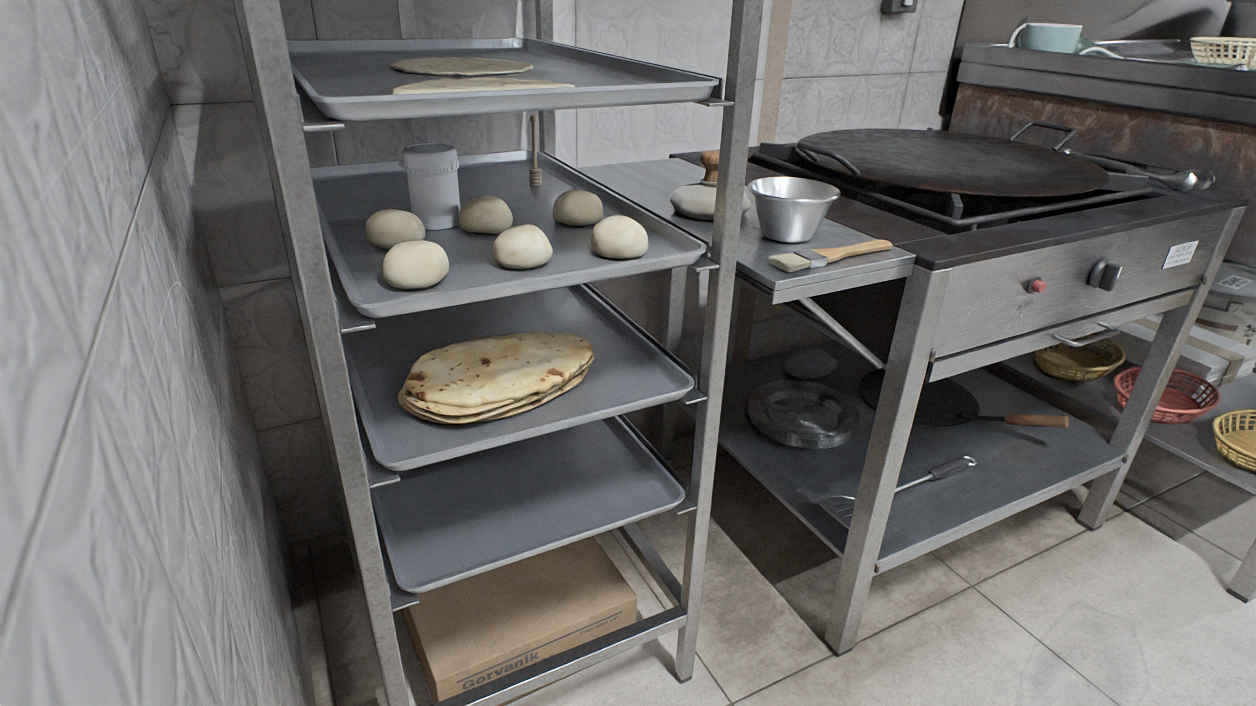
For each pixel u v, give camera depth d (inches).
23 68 14.59
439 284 30.60
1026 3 70.57
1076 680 49.31
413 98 24.28
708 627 52.58
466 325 44.04
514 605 47.50
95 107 20.84
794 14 59.06
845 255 36.10
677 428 73.93
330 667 48.76
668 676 48.79
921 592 56.14
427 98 24.49
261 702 27.21
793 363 68.34
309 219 24.36
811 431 58.89
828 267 35.08
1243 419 60.42
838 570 58.03
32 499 10.37
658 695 47.47
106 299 17.20
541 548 36.45
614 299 63.10
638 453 44.76
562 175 47.13
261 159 45.51
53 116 16.07
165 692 14.90
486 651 44.21
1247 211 50.74
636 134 57.09
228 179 45.14
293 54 41.72
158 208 28.73
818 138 57.23
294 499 57.01
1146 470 71.27
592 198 37.89
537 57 44.22
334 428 28.16
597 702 46.90
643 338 41.33
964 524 50.66
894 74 66.86
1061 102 60.77
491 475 42.77
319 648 50.10
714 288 34.64
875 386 67.40
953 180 45.81
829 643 50.85
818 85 63.33
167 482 19.43
